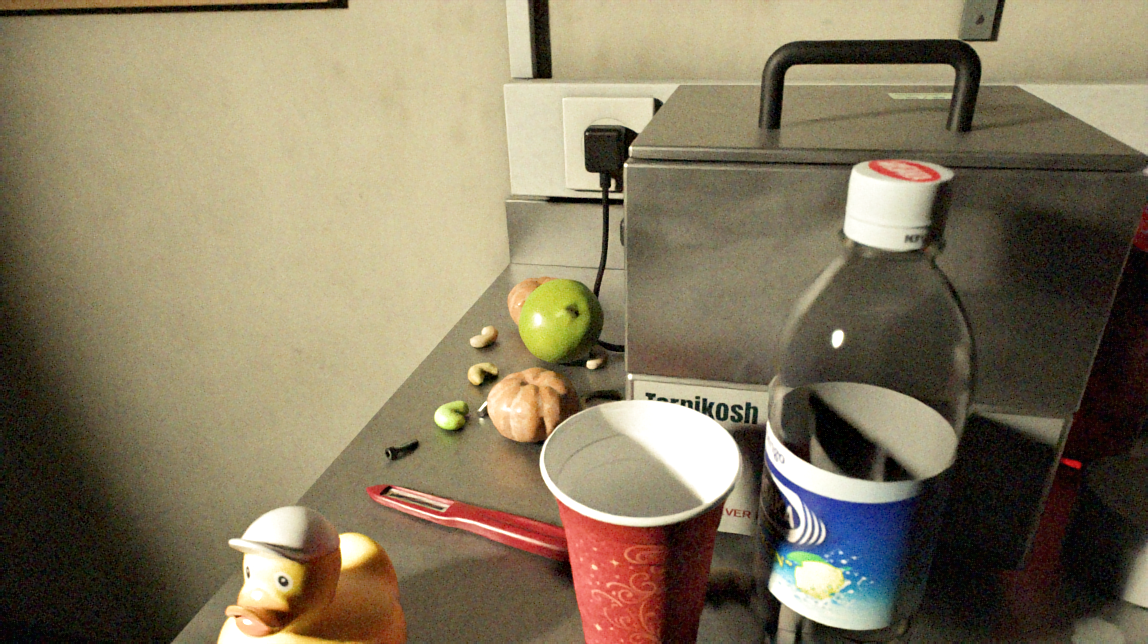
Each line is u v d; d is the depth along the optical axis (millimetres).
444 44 713
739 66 661
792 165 301
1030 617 350
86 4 761
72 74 825
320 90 765
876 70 637
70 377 1050
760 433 358
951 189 234
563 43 687
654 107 641
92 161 872
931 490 262
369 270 851
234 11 748
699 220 317
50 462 1149
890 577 276
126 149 853
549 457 299
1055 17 591
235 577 389
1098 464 378
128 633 1319
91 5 760
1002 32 604
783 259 316
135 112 828
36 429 1120
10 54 832
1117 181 274
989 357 315
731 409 355
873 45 308
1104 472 372
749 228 314
